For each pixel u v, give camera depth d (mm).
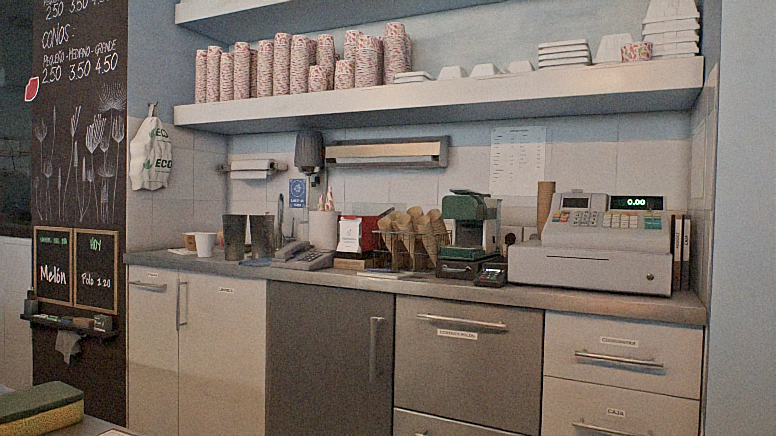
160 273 1981
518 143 1904
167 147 2156
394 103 1759
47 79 2290
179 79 2276
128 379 2084
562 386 1311
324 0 1947
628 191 1740
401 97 1747
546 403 1330
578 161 1811
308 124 2155
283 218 2181
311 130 2170
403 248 1645
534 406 1346
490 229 1645
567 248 1377
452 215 1549
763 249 1084
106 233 2097
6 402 500
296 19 2156
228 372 1830
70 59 2210
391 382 1538
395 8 2013
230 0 2088
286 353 1713
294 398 1701
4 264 2471
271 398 1746
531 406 1349
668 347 1200
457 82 1656
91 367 2180
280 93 2021
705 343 1161
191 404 1918
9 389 586
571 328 1298
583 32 1799
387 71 1914
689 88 1368
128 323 2076
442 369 1461
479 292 1380
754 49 1084
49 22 2277
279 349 1726
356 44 1881
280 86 2020
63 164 2244
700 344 1170
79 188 2195
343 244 1730
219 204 2517
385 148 2046
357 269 1700
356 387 1592
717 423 1127
